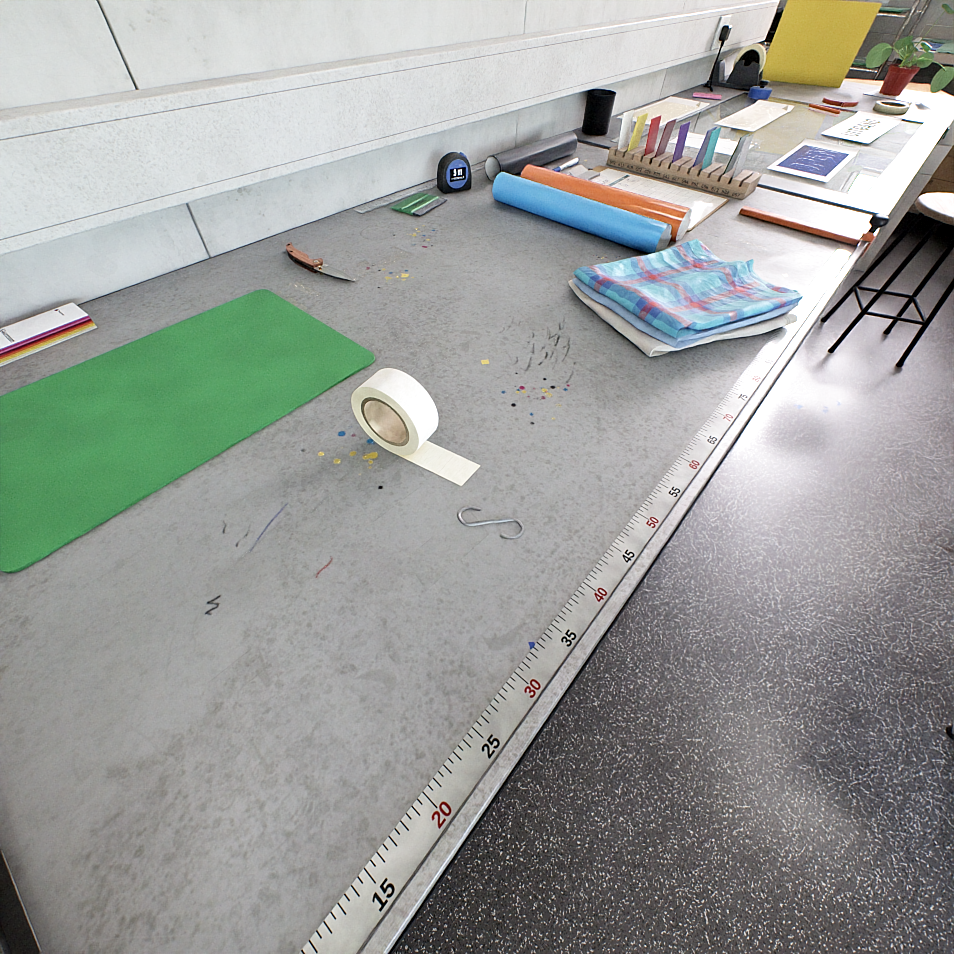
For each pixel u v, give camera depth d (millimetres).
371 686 334
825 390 1994
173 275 719
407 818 284
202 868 267
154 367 562
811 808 1024
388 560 401
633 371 585
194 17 600
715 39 1576
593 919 900
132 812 283
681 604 1333
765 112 1509
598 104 1233
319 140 748
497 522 429
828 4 1675
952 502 1604
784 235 872
